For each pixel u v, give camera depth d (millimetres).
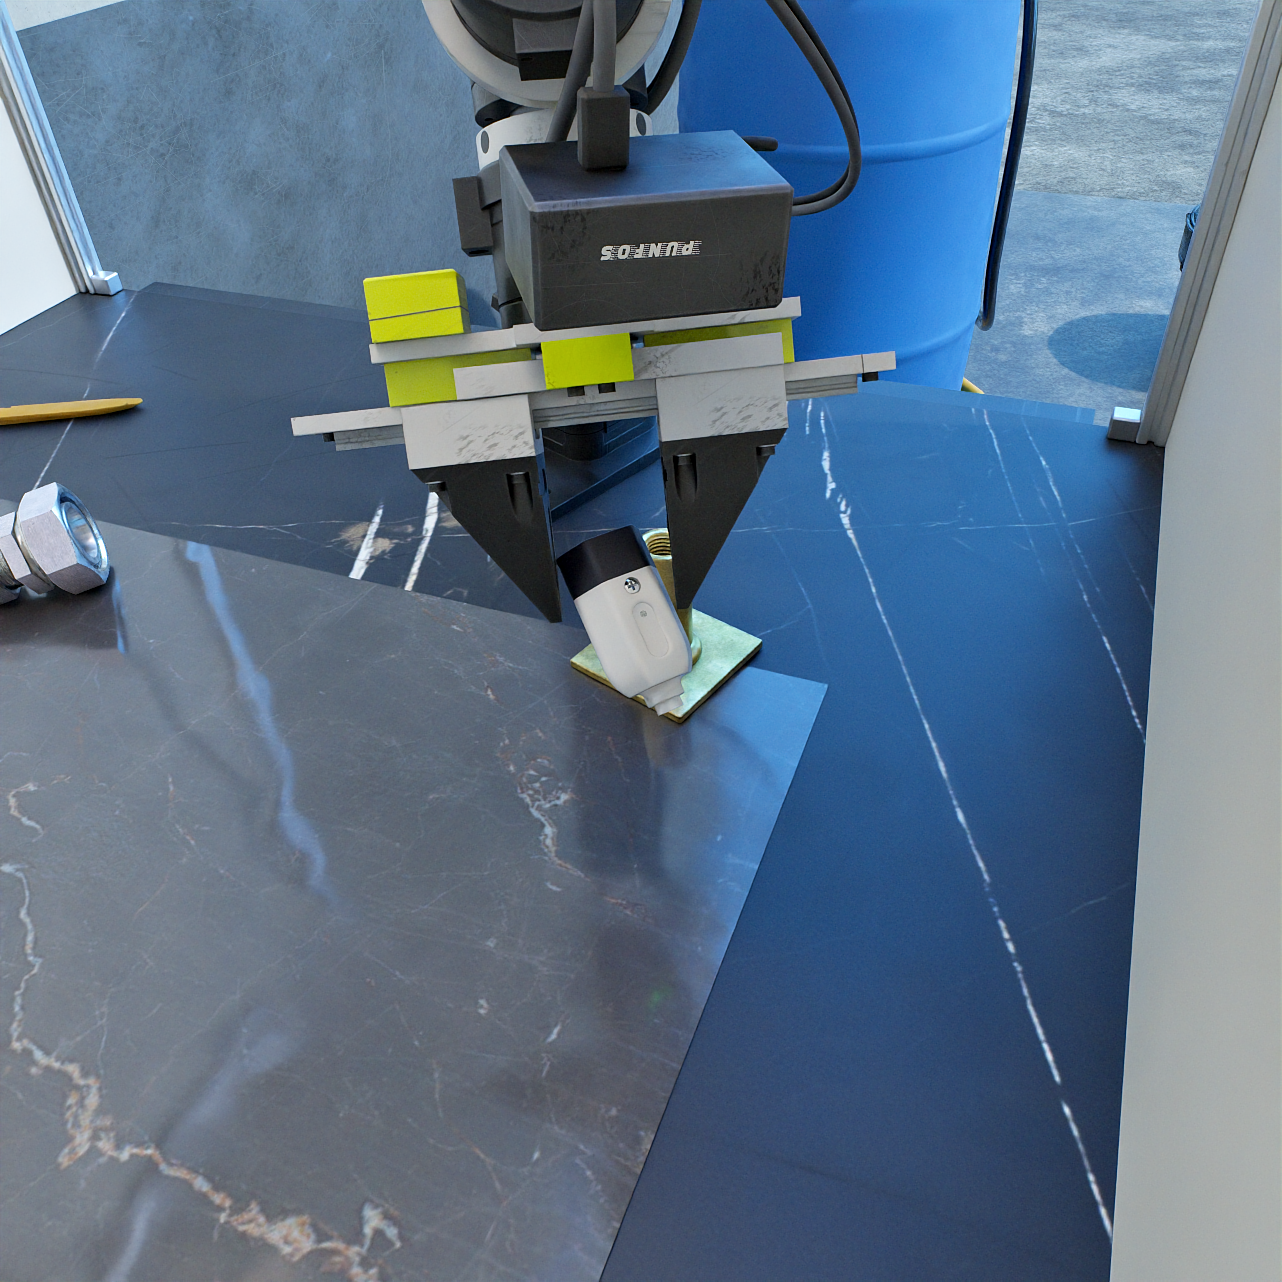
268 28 1577
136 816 559
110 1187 416
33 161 1015
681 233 268
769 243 276
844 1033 453
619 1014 463
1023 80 1709
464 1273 388
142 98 1407
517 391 358
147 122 1423
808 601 671
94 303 1074
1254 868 313
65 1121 437
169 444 854
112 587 711
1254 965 292
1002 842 525
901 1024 455
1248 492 445
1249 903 310
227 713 615
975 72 1551
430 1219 402
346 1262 392
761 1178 410
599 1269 387
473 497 371
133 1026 468
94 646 665
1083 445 796
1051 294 2719
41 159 1010
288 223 1704
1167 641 572
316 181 1741
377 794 564
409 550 731
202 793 569
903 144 1564
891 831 532
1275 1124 249
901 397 868
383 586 699
